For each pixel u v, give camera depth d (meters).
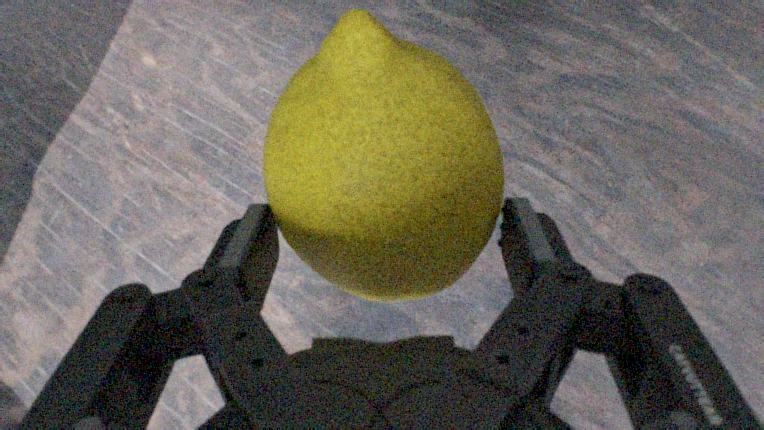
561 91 0.389
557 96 0.386
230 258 0.137
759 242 0.321
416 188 0.129
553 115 0.376
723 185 0.344
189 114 0.380
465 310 0.300
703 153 0.358
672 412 0.089
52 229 0.330
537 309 0.107
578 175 0.348
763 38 0.424
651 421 0.096
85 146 0.366
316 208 0.134
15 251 0.321
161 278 0.311
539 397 0.114
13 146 0.367
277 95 0.388
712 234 0.324
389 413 0.092
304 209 0.137
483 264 0.315
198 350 0.130
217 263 0.142
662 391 0.099
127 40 0.424
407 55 0.132
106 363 0.103
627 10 0.440
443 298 0.304
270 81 0.396
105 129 0.374
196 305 0.119
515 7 0.440
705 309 0.298
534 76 0.397
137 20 0.438
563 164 0.353
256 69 0.403
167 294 0.130
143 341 0.123
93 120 0.378
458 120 0.133
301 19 0.433
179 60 0.410
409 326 0.295
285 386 0.088
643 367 0.123
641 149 0.360
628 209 0.334
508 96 0.386
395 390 0.097
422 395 0.096
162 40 0.423
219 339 0.102
